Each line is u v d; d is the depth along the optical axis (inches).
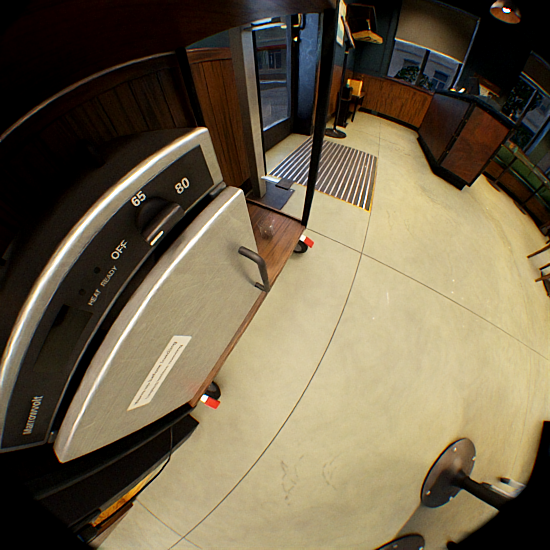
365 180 42.93
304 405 17.28
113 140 8.57
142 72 8.57
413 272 26.90
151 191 4.34
